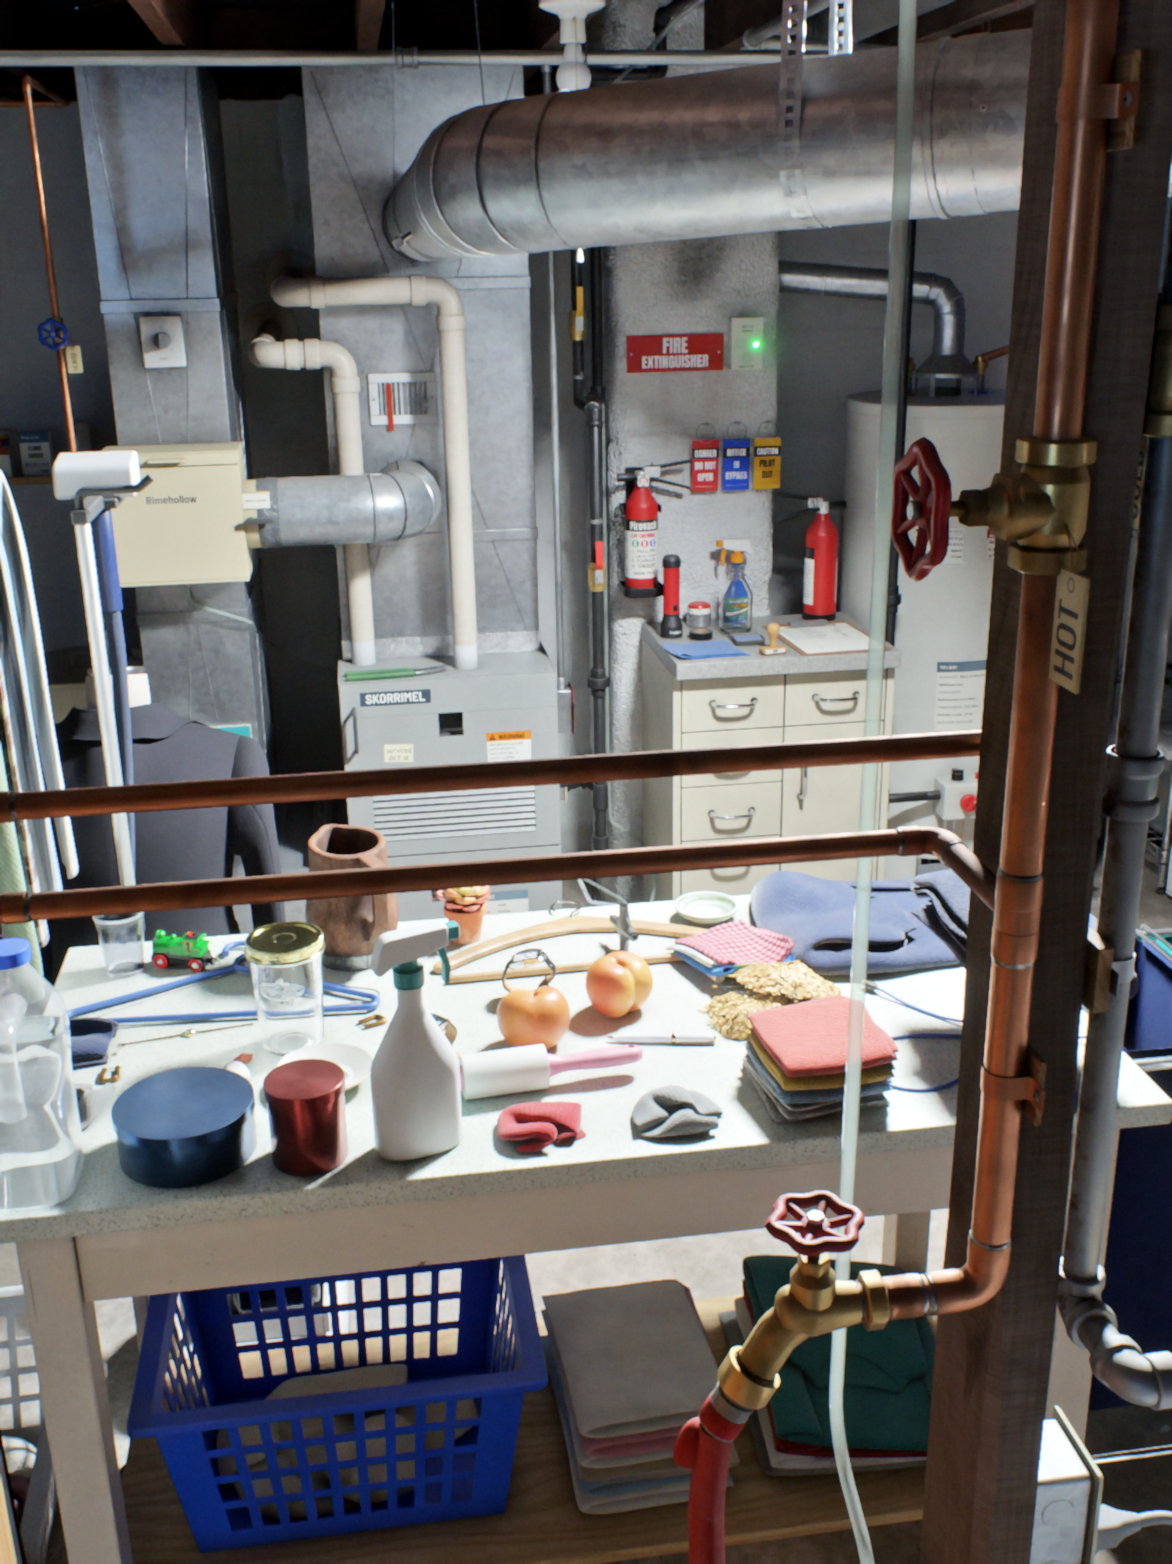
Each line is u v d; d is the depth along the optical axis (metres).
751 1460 2.127
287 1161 1.642
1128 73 0.666
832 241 4.244
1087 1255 0.924
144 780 2.945
